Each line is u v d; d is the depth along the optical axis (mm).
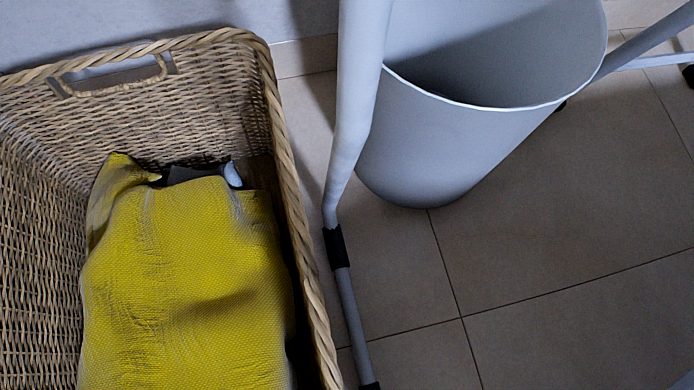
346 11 115
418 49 483
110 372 300
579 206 502
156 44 318
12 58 395
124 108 376
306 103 536
